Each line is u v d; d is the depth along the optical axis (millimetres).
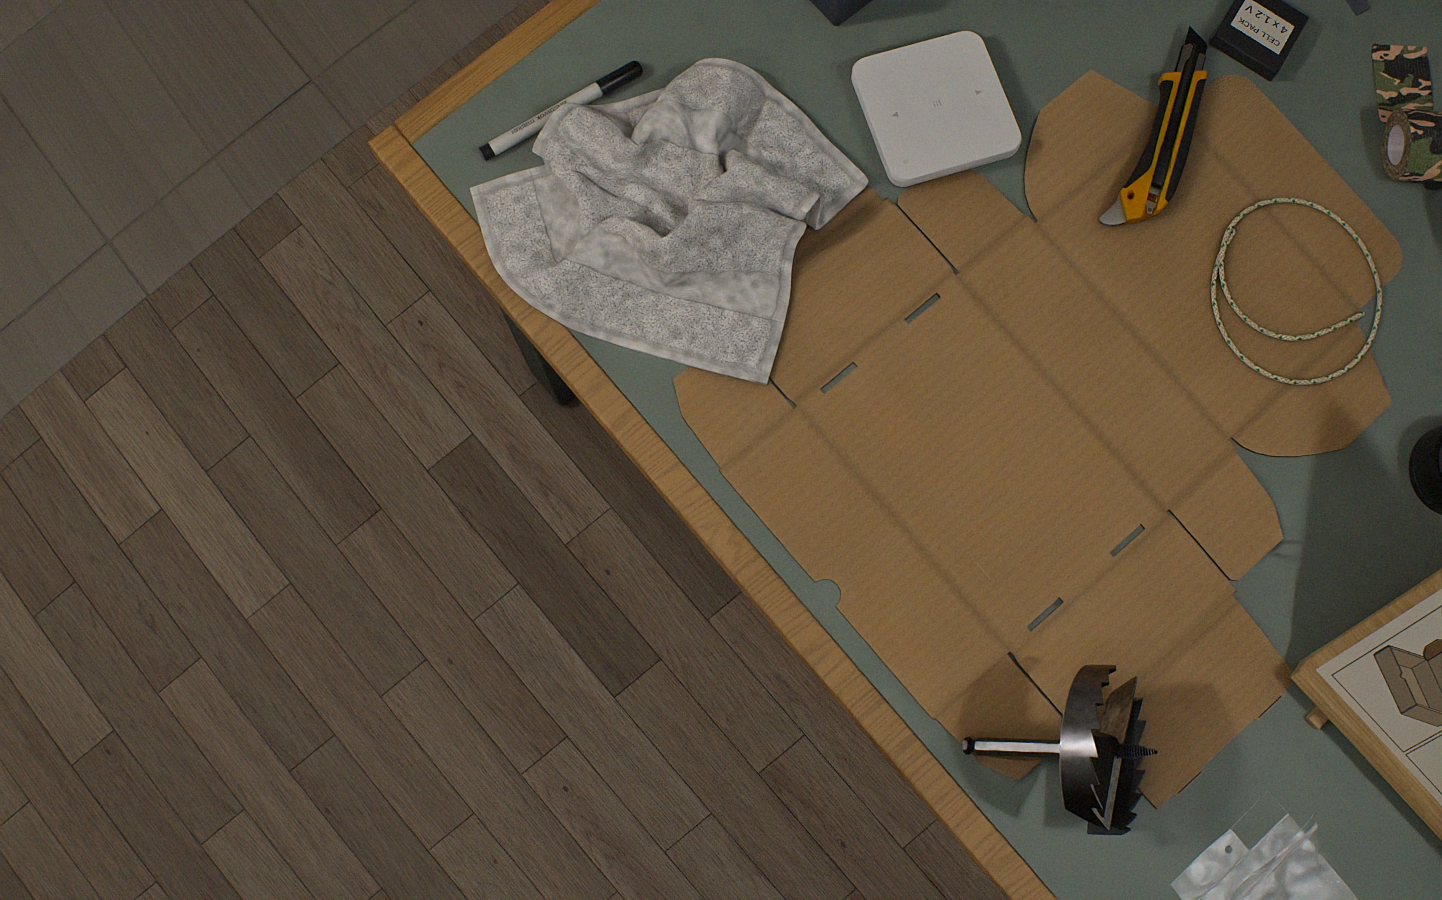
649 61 1177
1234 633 1095
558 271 1114
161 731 1809
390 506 1860
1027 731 1082
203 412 1881
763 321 1131
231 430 1877
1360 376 1130
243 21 1978
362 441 1875
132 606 1836
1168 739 1081
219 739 1808
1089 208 1153
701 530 1111
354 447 1873
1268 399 1127
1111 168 1159
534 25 1182
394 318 1904
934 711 1085
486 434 1877
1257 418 1124
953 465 1117
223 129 1950
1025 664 1091
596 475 1868
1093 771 969
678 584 1844
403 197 1932
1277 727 1085
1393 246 1149
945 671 1090
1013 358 1132
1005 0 1188
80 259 1918
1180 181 1158
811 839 1789
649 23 1183
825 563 1104
